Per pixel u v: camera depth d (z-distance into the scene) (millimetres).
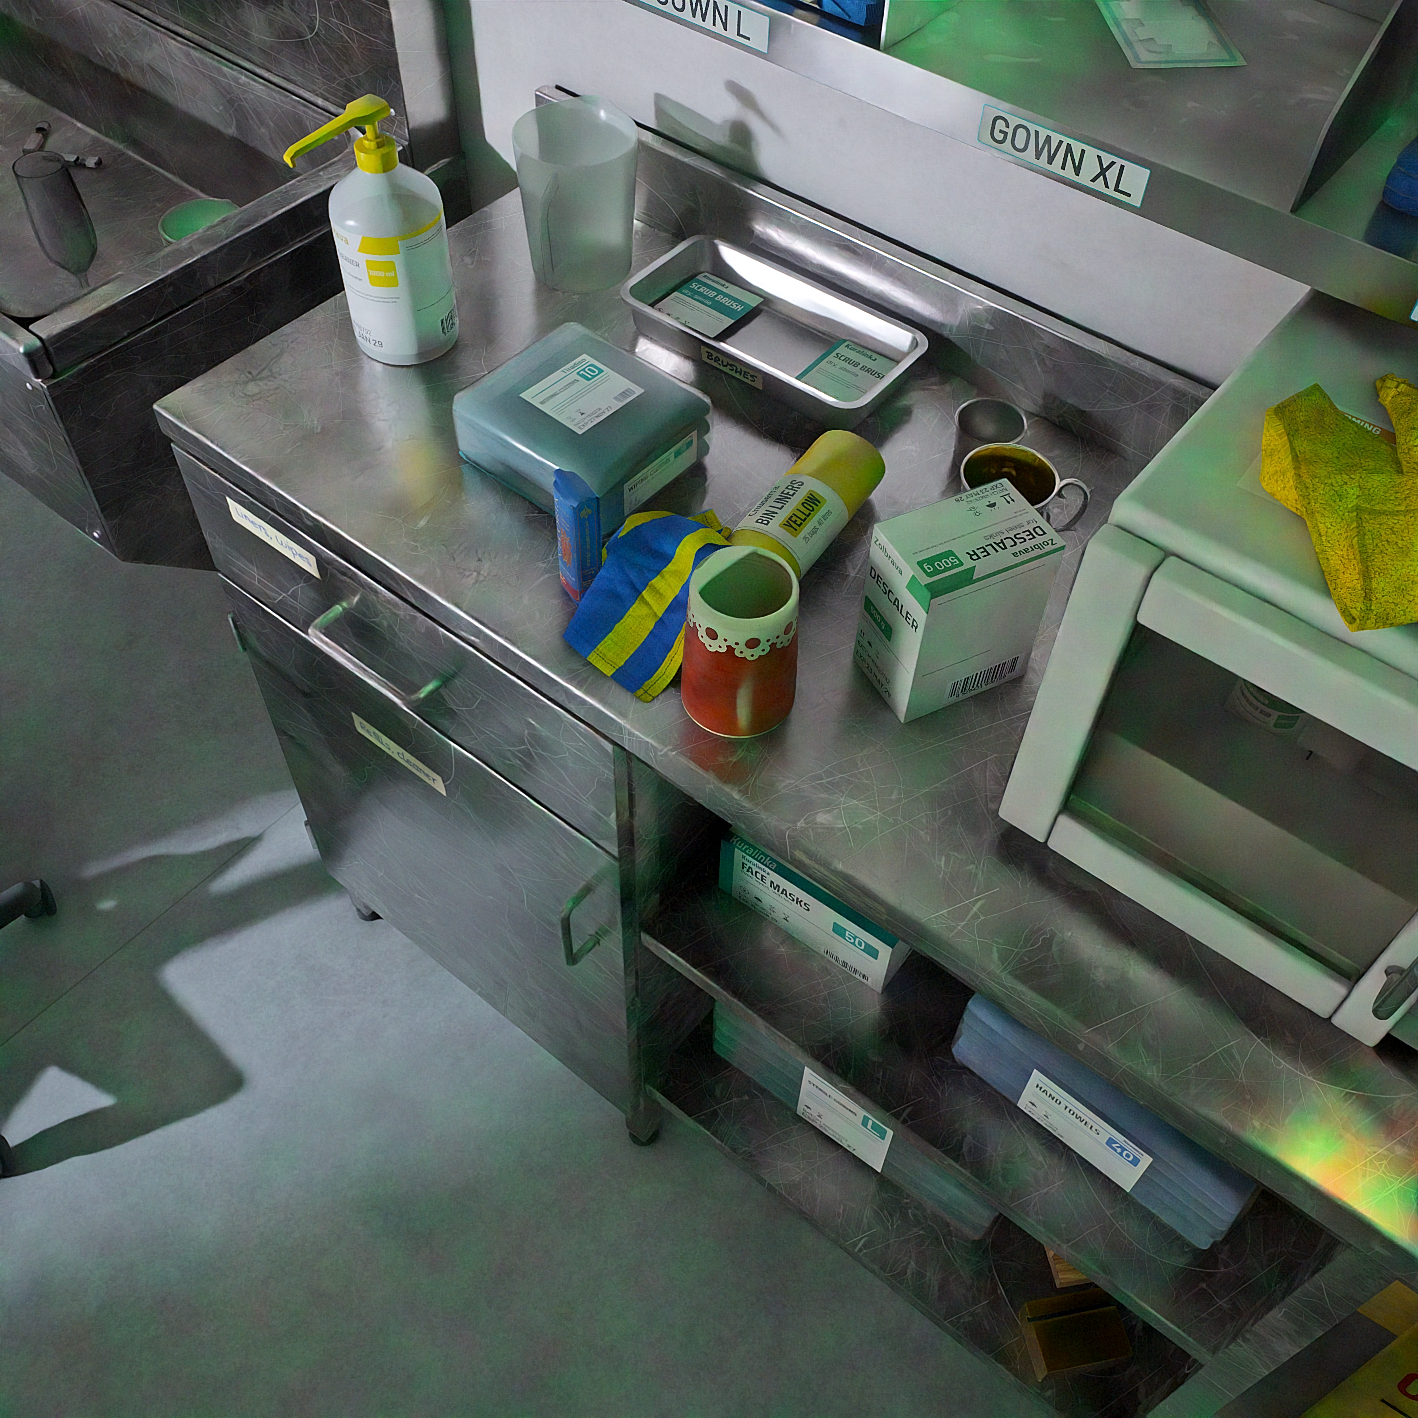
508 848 1329
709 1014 1632
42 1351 1572
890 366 1266
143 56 1684
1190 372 1146
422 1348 1583
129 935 1899
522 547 1123
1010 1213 1159
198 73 1630
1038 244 1164
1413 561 676
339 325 1297
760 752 1001
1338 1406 1296
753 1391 1564
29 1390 1547
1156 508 734
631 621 1051
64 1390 1547
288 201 1415
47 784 2051
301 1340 1585
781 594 981
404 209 1155
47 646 2215
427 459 1185
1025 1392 1397
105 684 2171
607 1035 1484
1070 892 935
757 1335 1601
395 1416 1539
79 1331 1586
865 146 1215
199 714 2139
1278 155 786
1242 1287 1117
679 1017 1573
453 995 1856
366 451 1190
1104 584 747
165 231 1660
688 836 1293
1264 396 795
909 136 1180
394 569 1108
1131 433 1187
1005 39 863
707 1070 1589
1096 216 1113
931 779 990
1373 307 744
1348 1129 837
